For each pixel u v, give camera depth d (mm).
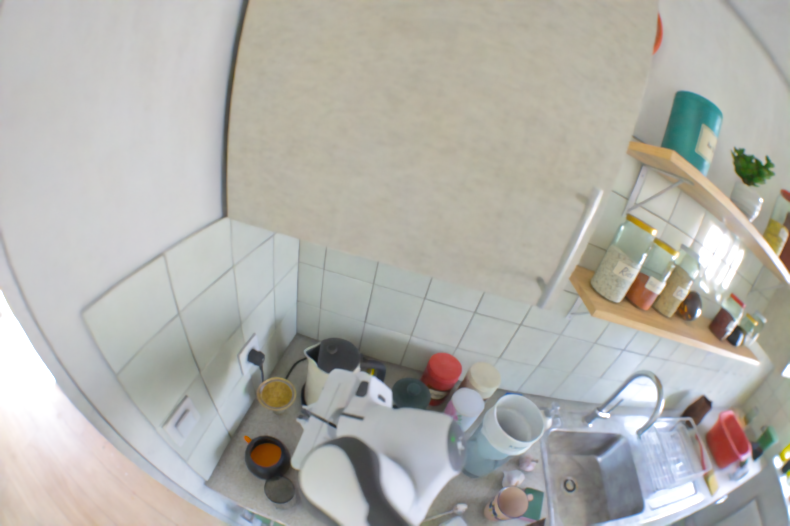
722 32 219
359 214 368
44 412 659
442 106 287
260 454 556
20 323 91
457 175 323
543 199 316
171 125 246
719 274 556
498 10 219
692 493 456
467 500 565
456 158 314
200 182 337
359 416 360
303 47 272
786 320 377
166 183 272
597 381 851
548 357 827
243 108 318
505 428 643
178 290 336
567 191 304
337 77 287
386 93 290
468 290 757
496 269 372
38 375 794
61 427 690
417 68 270
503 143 295
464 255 370
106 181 181
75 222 154
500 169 310
